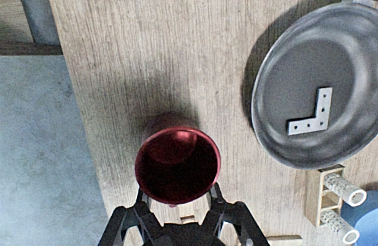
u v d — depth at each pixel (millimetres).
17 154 1149
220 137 298
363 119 298
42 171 1199
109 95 259
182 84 267
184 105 276
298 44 268
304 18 225
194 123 262
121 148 283
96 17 231
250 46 263
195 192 232
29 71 1030
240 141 304
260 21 256
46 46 864
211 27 250
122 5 231
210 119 287
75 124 1141
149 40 245
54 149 1168
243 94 282
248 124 297
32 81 1045
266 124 294
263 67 236
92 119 265
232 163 314
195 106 278
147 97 266
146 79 259
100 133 272
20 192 1220
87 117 264
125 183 300
